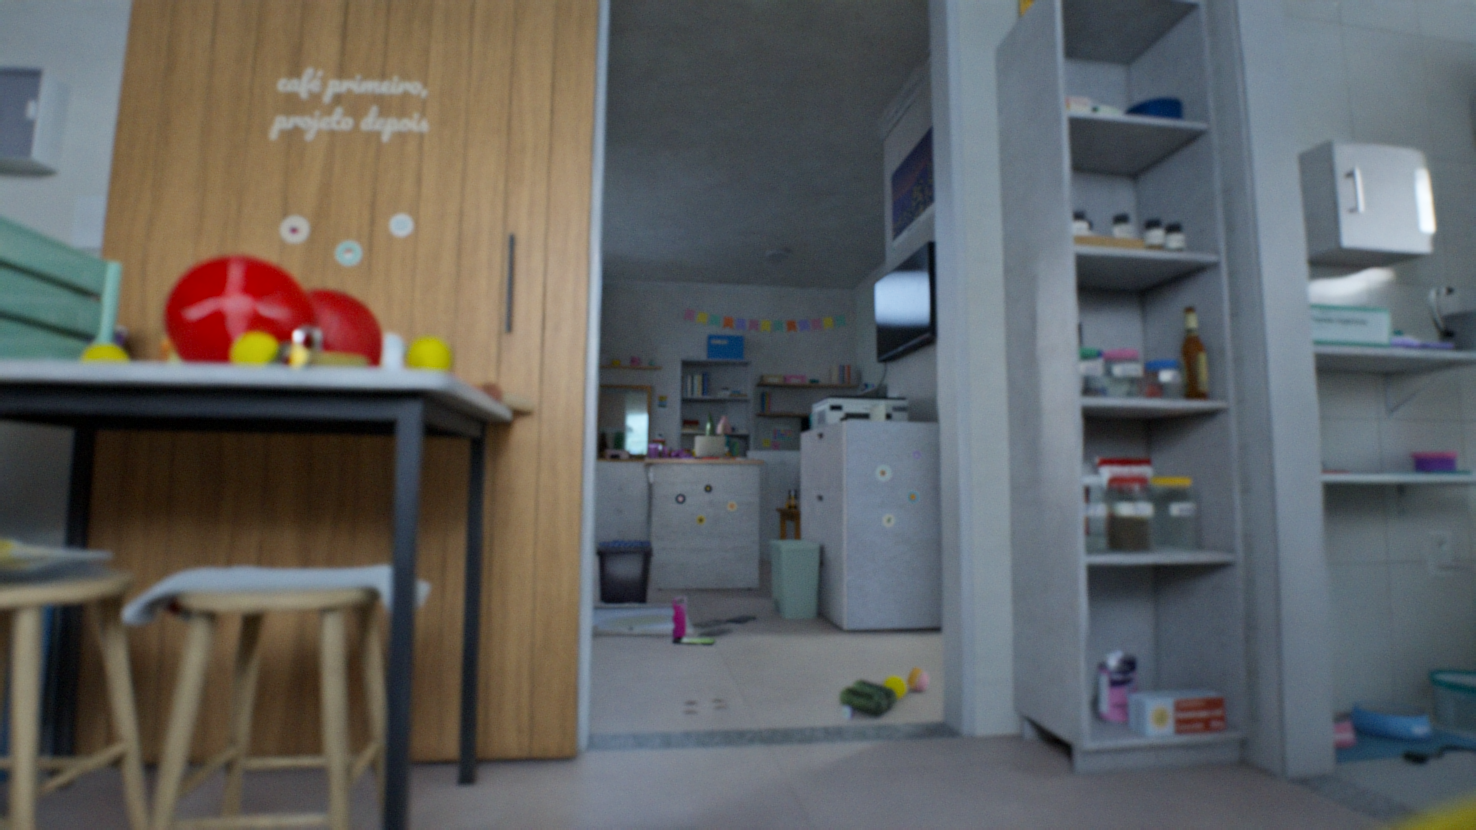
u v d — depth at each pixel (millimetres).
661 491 4268
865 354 7326
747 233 5914
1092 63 1986
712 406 7336
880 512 3132
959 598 1826
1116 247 1653
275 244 1612
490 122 1702
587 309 1711
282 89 1646
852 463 3137
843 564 3091
